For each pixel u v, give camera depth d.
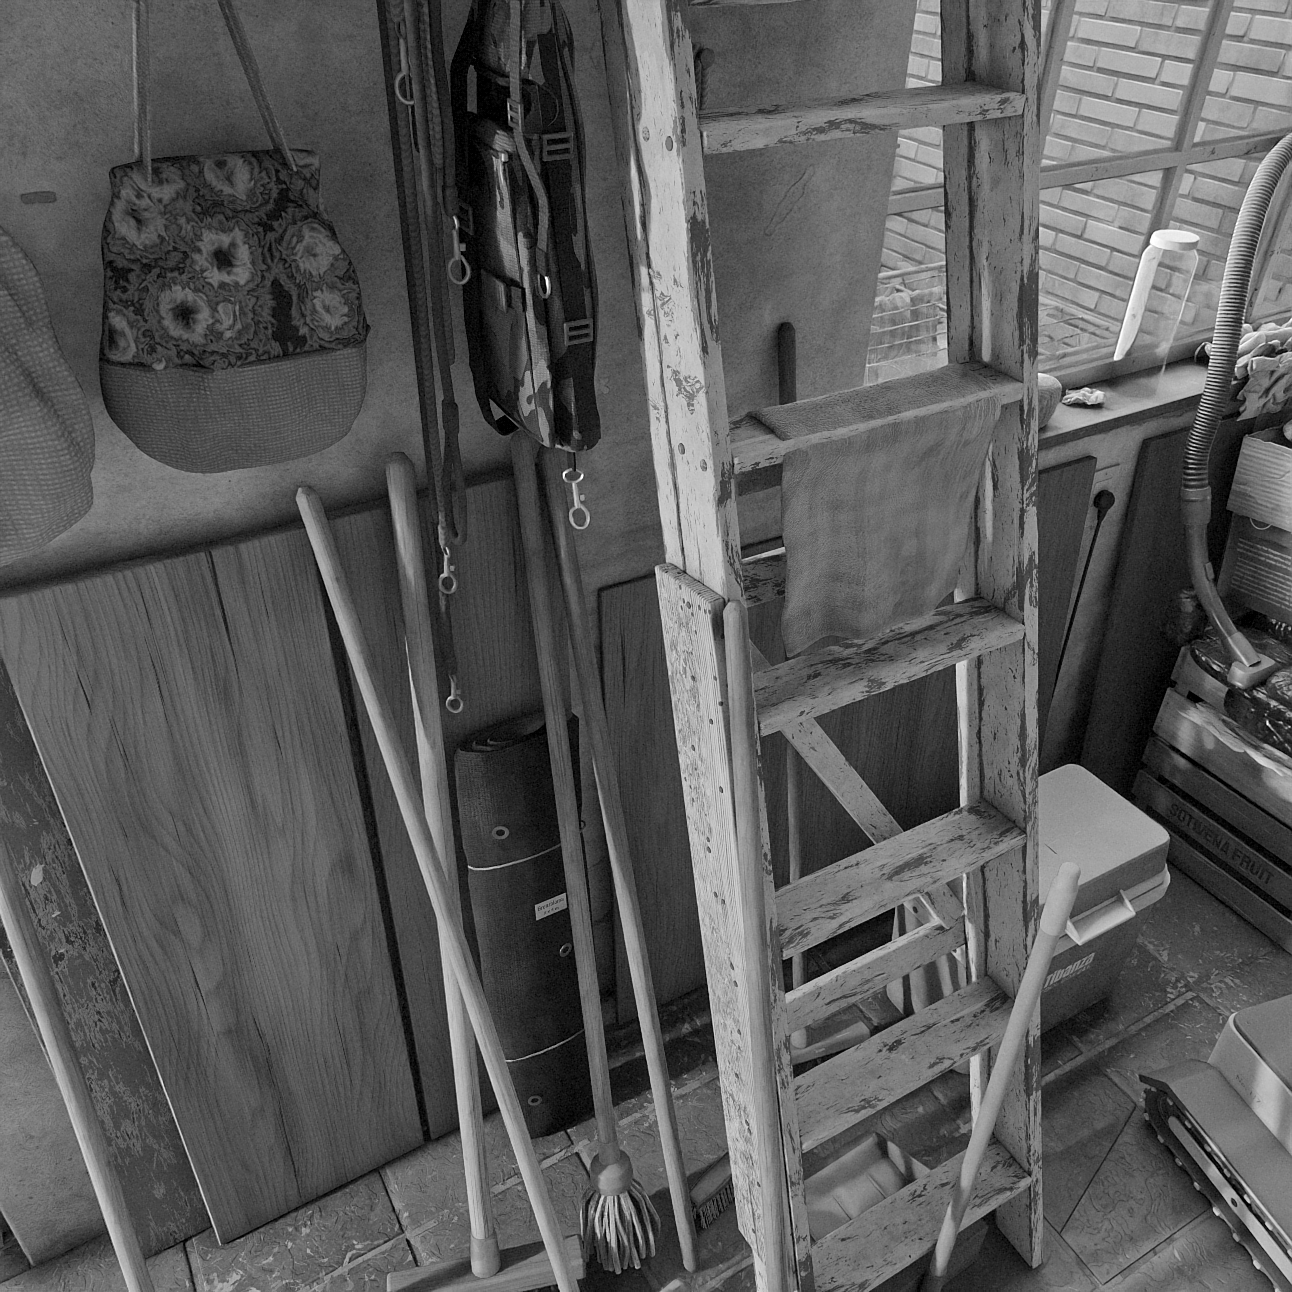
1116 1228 1.838
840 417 1.195
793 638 1.306
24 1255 1.774
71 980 1.462
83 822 1.333
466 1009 1.521
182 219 1.008
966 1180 1.495
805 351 1.601
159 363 1.050
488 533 1.426
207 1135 1.662
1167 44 3.541
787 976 2.217
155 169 0.996
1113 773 2.543
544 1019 1.800
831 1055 2.031
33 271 0.995
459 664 1.498
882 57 1.421
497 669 1.533
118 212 1.007
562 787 1.516
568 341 1.132
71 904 1.410
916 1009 2.091
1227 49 3.389
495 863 1.614
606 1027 2.116
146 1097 1.617
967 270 1.321
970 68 1.240
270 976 1.583
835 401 1.227
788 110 1.103
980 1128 1.431
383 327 1.274
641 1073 2.040
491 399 1.263
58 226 1.069
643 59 1.030
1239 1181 1.776
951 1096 2.017
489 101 1.133
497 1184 1.873
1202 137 3.531
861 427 1.194
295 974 1.604
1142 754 2.571
